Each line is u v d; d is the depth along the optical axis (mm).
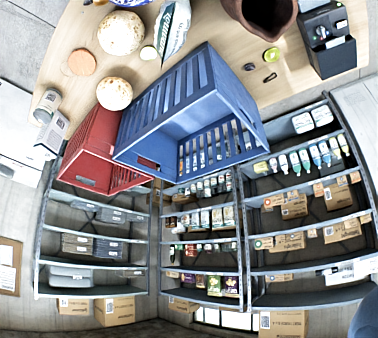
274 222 1845
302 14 286
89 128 509
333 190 1337
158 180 2816
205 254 2264
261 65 470
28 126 1269
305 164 1440
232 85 415
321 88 1445
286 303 1153
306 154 1466
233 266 1953
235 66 480
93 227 2126
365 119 1123
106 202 2425
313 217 1576
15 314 900
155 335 1650
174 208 2949
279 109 1783
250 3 297
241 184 1798
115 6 299
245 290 1577
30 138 1271
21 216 1424
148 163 679
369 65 1048
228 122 656
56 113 584
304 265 1235
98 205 1845
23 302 1047
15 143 1137
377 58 947
